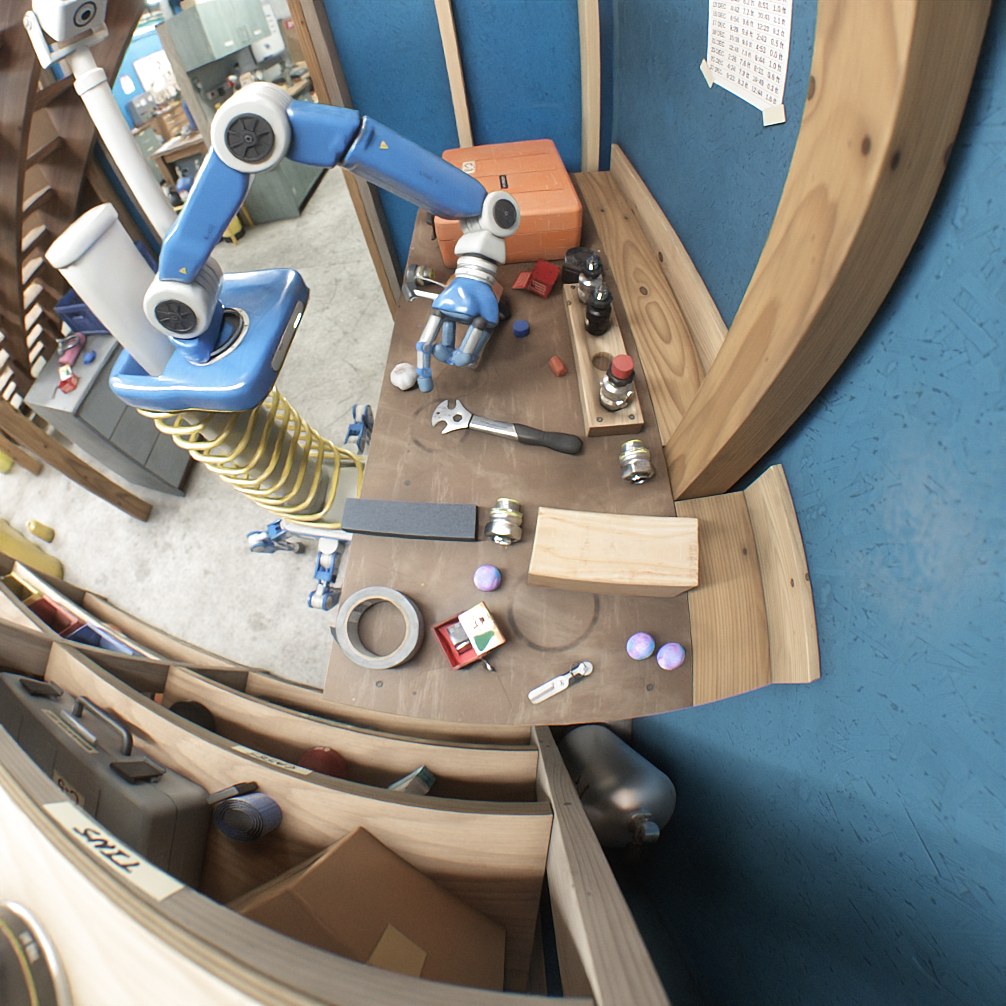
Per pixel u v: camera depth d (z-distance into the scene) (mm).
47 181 1402
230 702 592
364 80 1160
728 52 430
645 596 404
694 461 432
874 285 188
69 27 382
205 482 1624
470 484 583
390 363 790
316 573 1058
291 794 261
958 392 126
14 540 1114
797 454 362
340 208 3187
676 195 736
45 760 158
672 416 579
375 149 472
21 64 589
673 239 746
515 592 455
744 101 429
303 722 561
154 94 5393
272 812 227
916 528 142
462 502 565
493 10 969
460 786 429
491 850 184
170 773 252
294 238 3001
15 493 1677
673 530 388
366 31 1048
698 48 516
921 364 174
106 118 520
